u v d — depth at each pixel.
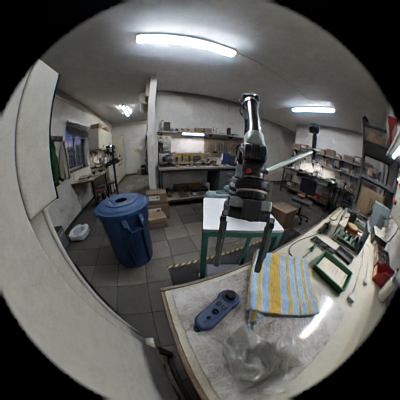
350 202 1.431
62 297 0.058
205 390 0.063
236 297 0.272
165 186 3.326
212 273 0.979
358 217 0.627
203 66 1.360
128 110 3.403
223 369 0.112
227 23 0.379
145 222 1.263
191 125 2.926
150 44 0.705
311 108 1.814
